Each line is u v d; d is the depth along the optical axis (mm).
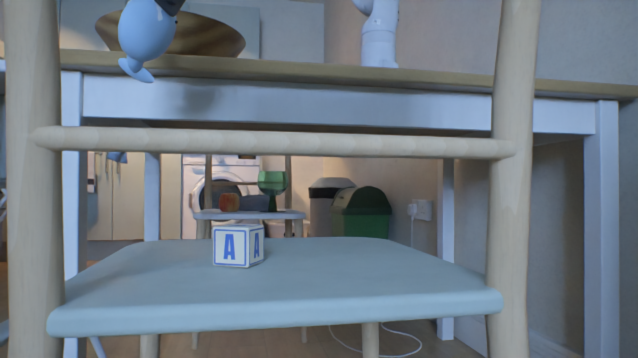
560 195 1010
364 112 724
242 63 645
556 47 1024
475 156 301
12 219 244
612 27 867
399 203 2044
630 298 822
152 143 256
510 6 301
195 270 384
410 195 1913
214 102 676
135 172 3049
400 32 2041
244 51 3474
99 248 3052
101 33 723
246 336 1467
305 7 3904
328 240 628
